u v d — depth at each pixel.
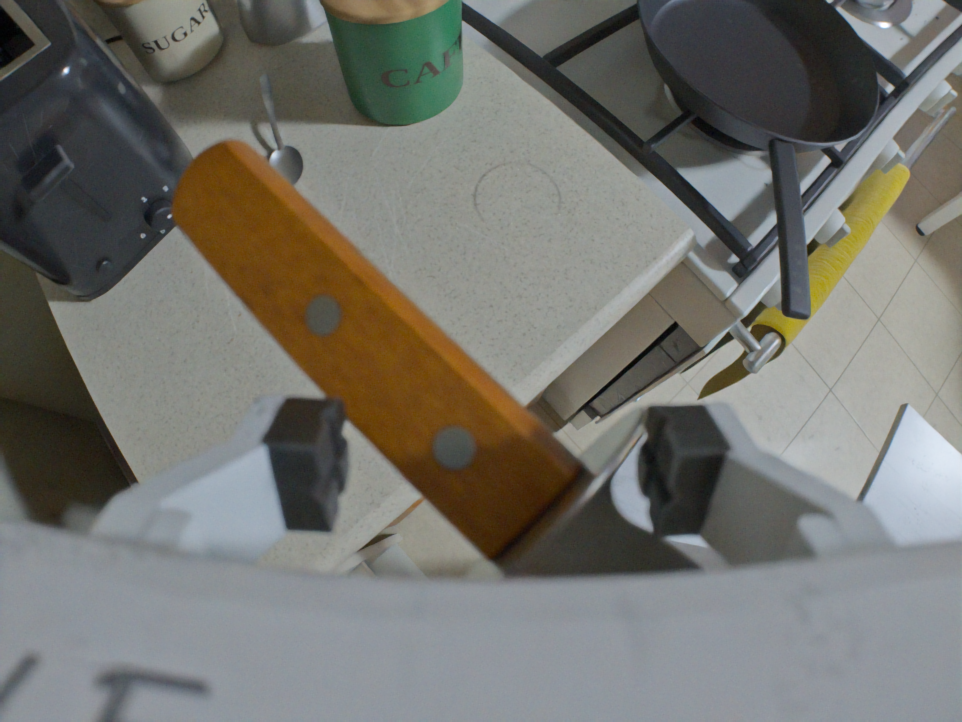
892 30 0.553
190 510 0.068
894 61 0.538
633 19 0.504
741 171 0.486
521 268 0.407
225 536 0.075
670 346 0.625
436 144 0.435
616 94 0.507
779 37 0.471
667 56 0.457
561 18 0.536
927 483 0.400
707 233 0.468
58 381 0.896
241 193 0.105
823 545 0.058
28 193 0.253
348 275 0.098
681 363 0.613
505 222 0.416
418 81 0.388
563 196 0.422
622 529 0.092
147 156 0.340
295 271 0.101
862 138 0.459
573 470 0.090
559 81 0.468
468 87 0.450
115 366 0.389
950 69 0.524
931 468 0.404
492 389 0.094
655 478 0.090
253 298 0.103
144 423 0.378
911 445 0.410
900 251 1.412
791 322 0.572
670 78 0.421
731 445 0.080
